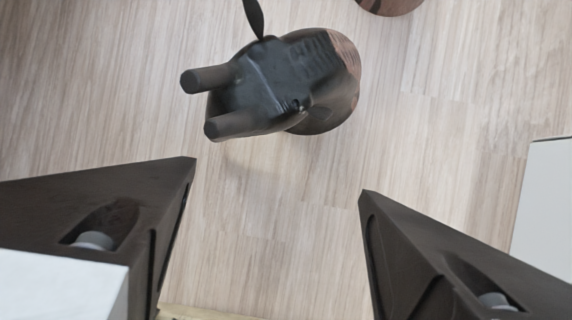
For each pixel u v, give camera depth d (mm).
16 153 237
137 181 84
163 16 240
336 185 240
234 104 158
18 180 71
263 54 159
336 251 239
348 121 241
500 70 242
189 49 240
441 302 70
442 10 242
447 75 242
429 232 92
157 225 65
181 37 240
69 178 77
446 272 72
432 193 241
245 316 235
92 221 65
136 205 72
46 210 62
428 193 241
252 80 158
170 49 240
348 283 239
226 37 240
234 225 239
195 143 239
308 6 241
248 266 238
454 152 241
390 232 94
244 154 239
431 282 73
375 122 241
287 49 159
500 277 75
